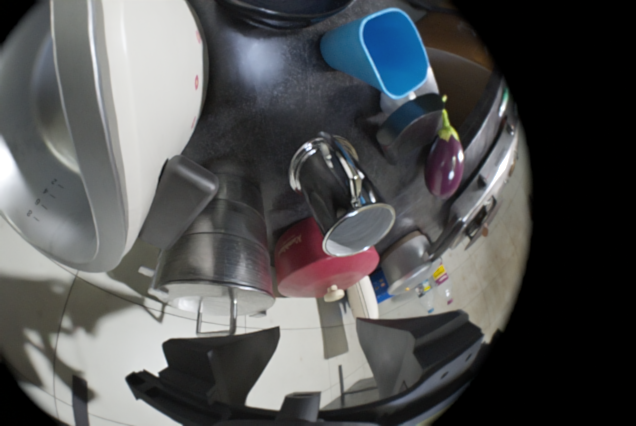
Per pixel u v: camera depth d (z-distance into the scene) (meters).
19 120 0.067
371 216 0.181
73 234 0.112
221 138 0.210
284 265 0.290
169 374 0.051
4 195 0.060
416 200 0.283
